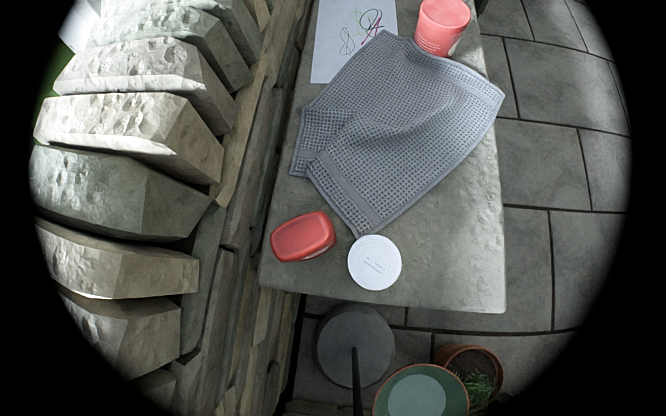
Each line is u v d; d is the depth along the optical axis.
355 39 0.647
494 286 0.430
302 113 0.567
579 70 1.487
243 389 0.516
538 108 1.406
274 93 0.601
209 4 0.341
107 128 0.259
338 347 0.987
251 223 0.499
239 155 0.431
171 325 0.287
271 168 0.589
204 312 0.356
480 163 0.512
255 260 0.581
